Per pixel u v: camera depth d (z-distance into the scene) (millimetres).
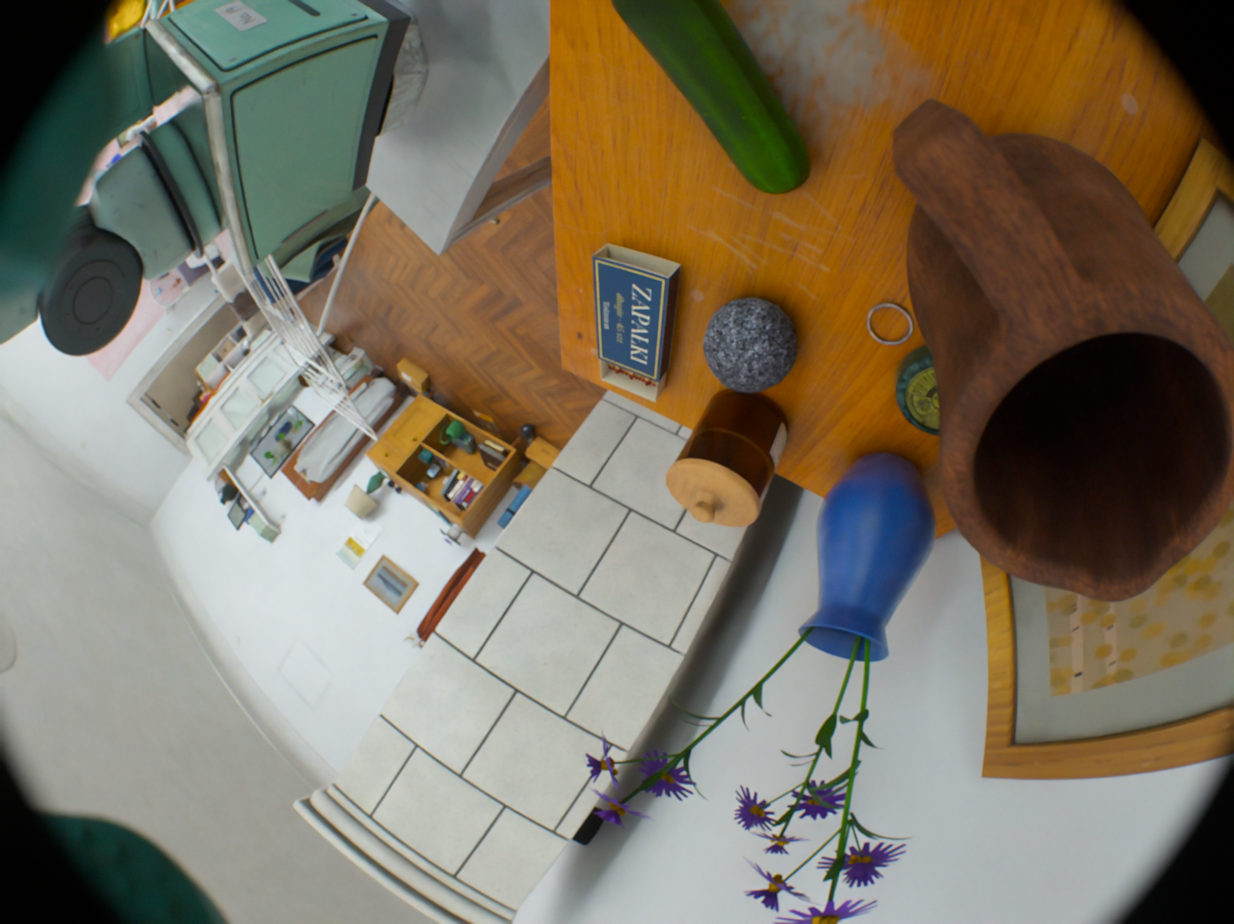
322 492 3051
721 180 214
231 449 2985
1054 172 56
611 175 246
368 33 159
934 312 110
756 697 245
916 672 293
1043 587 151
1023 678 144
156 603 1901
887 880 146
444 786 629
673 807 620
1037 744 108
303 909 720
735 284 273
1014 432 120
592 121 215
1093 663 96
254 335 1949
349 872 1229
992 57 68
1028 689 136
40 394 1004
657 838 567
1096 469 87
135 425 2261
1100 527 77
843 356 269
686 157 211
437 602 2702
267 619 2510
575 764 682
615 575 885
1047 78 55
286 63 127
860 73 119
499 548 901
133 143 951
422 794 612
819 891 191
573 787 657
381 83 233
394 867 489
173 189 144
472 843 569
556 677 771
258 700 2144
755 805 258
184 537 2703
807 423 339
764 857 293
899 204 166
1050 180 57
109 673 883
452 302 2148
